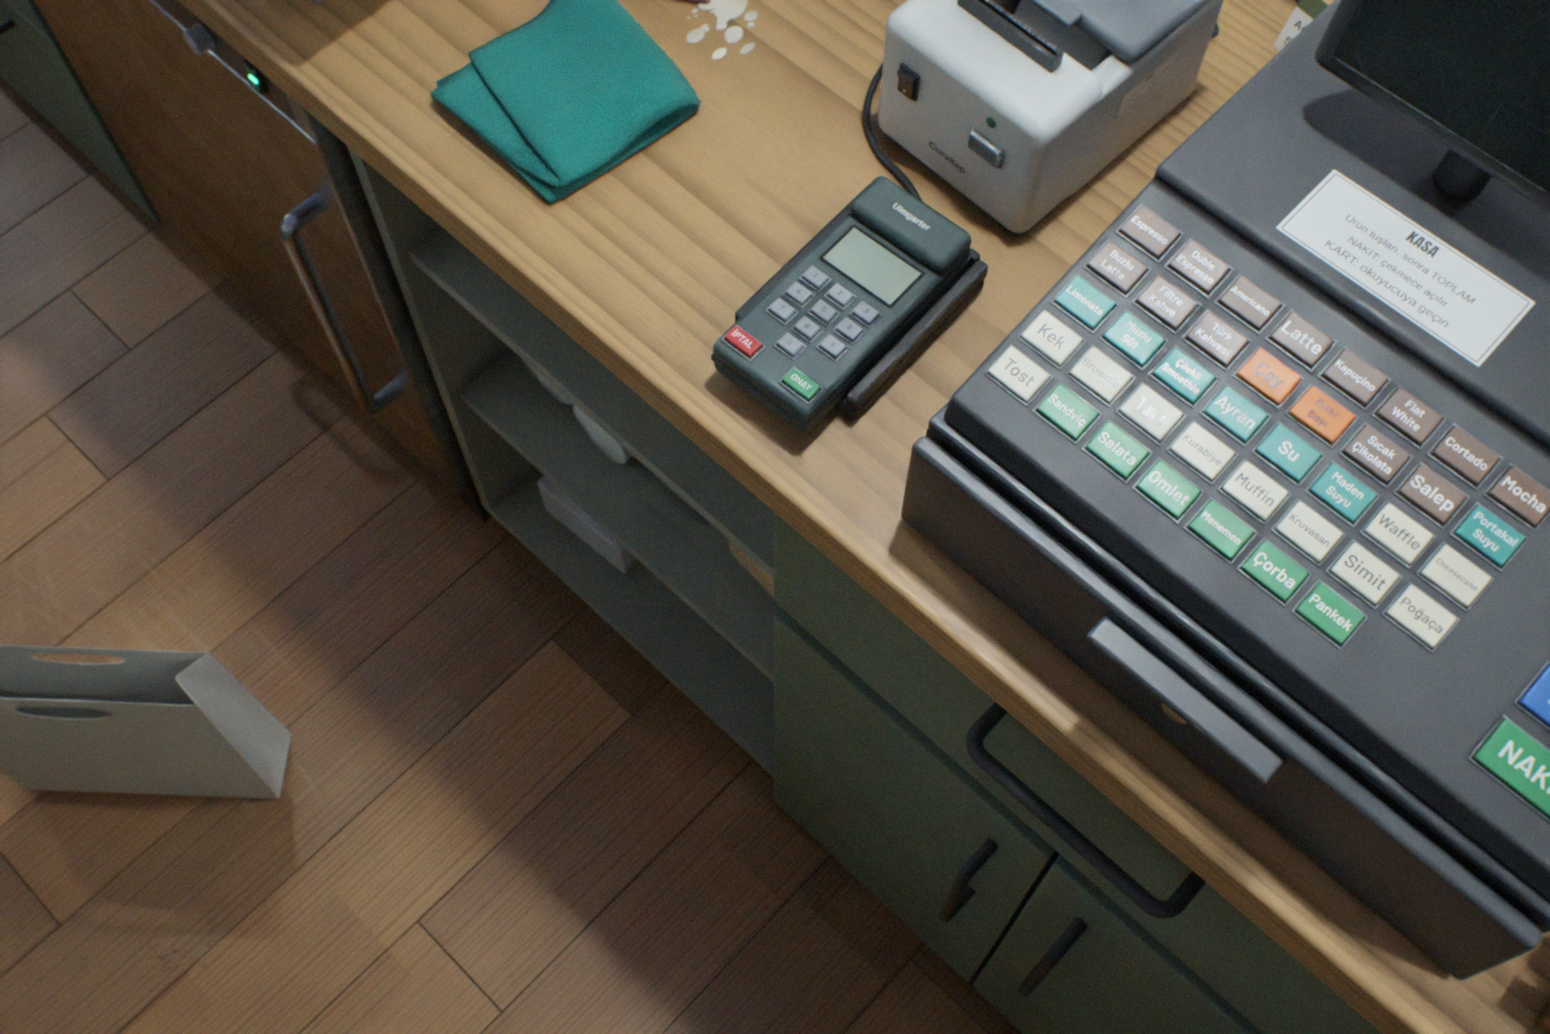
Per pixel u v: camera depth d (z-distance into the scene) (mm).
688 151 1097
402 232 1389
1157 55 1007
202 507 1997
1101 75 990
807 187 1083
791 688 1351
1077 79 975
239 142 1456
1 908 1768
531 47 1110
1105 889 1107
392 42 1142
